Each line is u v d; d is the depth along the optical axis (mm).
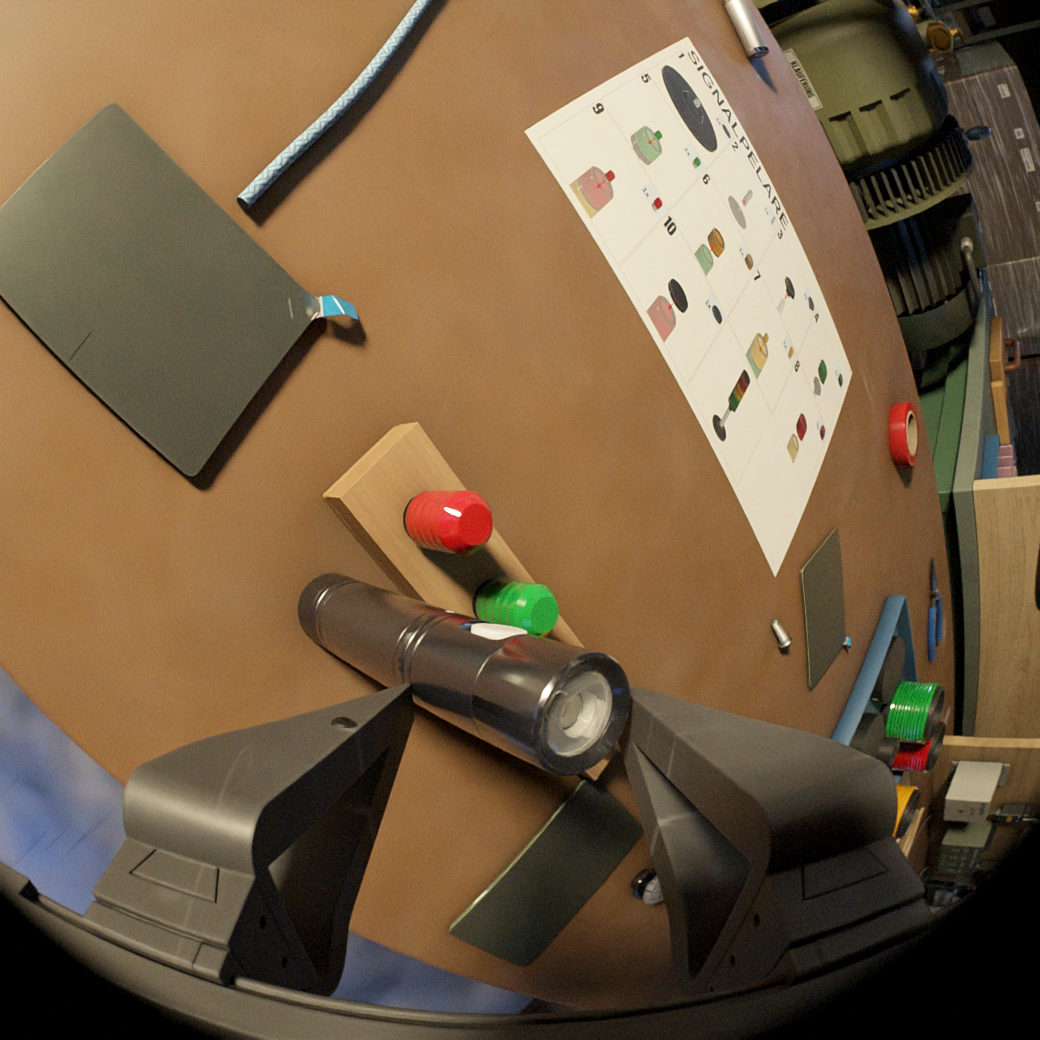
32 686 134
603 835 256
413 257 229
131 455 165
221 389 180
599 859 254
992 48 1657
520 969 222
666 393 308
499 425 246
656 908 285
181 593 169
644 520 291
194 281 177
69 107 153
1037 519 611
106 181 160
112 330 161
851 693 450
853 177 757
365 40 224
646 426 297
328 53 213
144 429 165
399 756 119
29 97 144
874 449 495
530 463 253
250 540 185
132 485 164
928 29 631
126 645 156
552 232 272
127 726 151
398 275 225
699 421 322
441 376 232
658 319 309
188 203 177
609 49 317
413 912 196
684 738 86
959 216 754
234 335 184
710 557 321
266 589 186
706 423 326
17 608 136
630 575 282
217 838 55
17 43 138
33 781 202
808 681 394
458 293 240
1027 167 1511
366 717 103
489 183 254
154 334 169
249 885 53
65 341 151
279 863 83
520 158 266
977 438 741
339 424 207
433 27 244
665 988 292
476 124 253
